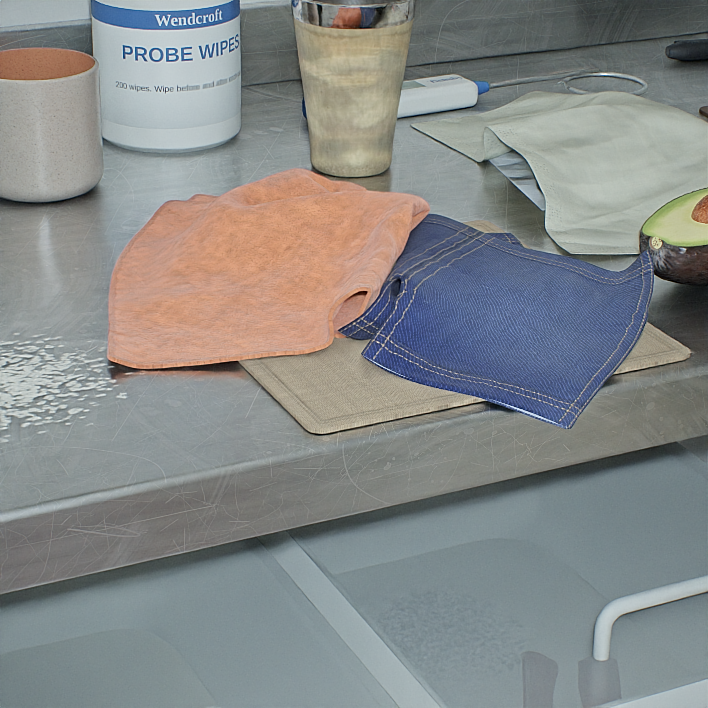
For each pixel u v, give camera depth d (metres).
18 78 1.131
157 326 0.920
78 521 0.761
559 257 0.993
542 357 0.883
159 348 0.894
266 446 0.804
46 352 0.894
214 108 1.188
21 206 1.091
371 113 1.128
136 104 1.176
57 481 0.771
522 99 1.285
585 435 0.870
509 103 1.288
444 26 1.396
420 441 0.826
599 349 0.891
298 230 0.976
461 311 0.907
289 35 1.340
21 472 0.778
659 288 0.984
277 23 1.332
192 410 0.837
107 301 0.956
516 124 1.145
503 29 1.421
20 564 0.757
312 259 0.960
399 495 0.833
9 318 0.933
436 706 1.030
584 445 0.872
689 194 1.009
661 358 0.891
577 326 0.915
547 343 0.898
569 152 1.115
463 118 1.268
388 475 0.826
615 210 1.091
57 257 1.014
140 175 1.148
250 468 0.790
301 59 1.129
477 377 0.860
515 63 1.413
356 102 1.121
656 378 0.878
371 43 1.101
